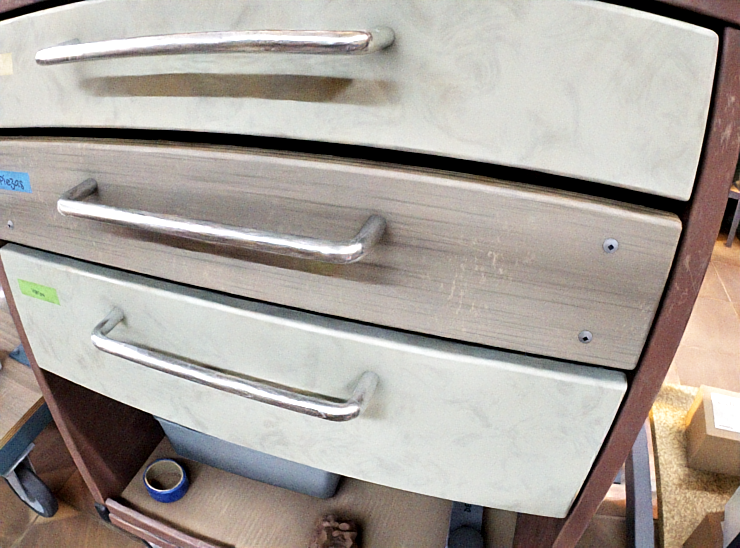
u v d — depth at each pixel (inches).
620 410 11.86
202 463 28.10
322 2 9.13
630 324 10.43
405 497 26.80
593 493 13.33
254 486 27.02
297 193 11.31
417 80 9.41
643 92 8.18
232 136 23.73
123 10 10.24
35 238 14.89
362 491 27.11
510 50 8.62
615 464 12.59
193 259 13.10
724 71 7.53
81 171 12.89
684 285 9.77
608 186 15.19
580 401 11.75
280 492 26.80
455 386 12.59
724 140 8.13
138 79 11.03
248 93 10.49
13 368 30.36
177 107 11.11
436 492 14.77
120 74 11.09
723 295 56.62
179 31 10.18
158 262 13.54
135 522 23.67
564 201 9.71
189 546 22.82
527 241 10.30
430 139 9.90
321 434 14.88
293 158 11.05
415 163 18.92
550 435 12.51
